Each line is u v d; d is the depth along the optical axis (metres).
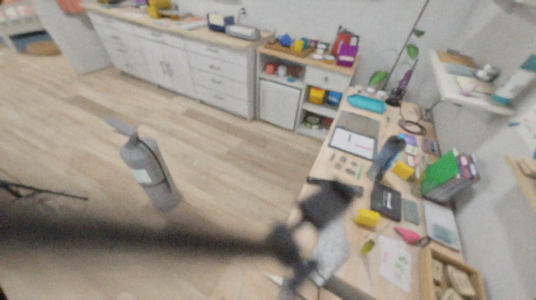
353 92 1.556
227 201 1.618
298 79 2.046
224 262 0.089
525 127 0.668
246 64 1.912
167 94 2.769
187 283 1.199
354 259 0.659
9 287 1.133
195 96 2.555
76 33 2.803
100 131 2.122
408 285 0.617
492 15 1.155
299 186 1.777
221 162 1.920
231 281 0.599
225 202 1.610
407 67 1.822
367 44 1.858
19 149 1.874
